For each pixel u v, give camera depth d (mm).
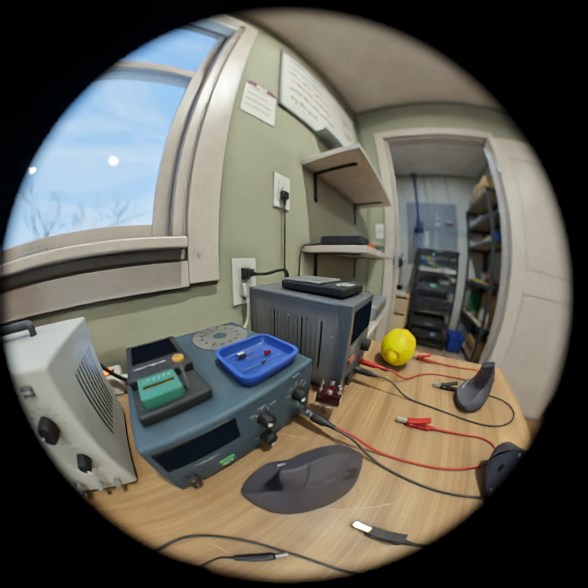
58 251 82
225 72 174
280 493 69
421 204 1746
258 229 424
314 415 164
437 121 459
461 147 671
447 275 1249
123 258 203
